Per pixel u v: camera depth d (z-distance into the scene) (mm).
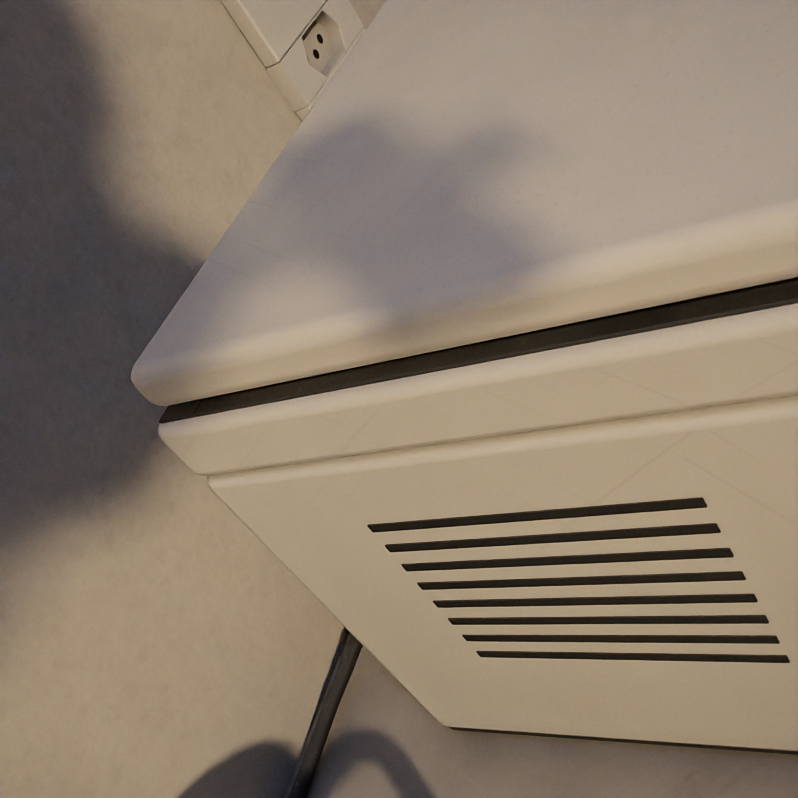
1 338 299
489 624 270
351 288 207
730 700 259
